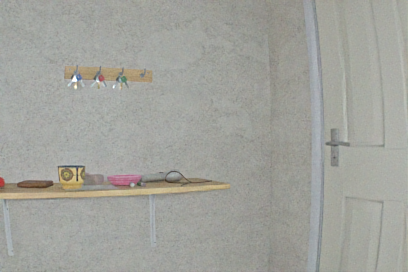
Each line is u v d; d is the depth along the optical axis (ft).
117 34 4.392
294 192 5.005
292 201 5.040
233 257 5.180
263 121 5.448
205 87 4.985
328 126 4.406
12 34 3.738
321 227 4.483
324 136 4.475
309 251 4.598
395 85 3.412
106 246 4.298
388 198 3.509
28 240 3.825
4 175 3.715
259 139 5.408
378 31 3.562
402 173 3.345
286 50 5.121
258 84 5.415
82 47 4.178
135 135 4.510
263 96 5.456
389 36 3.424
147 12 4.582
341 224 4.163
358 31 3.858
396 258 3.324
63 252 4.031
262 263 5.438
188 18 4.870
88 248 4.186
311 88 4.610
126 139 4.454
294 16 4.906
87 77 4.166
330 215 4.343
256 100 5.392
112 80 4.343
